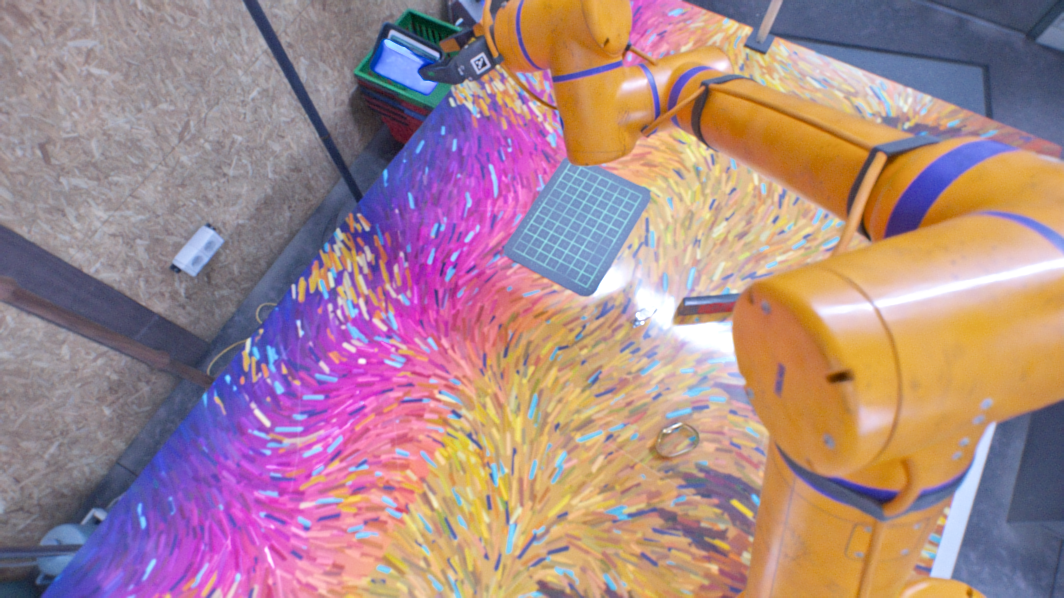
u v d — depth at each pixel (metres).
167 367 1.426
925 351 0.274
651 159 1.273
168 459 1.051
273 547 0.991
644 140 1.293
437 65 0.879
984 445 1.030
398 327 1.138
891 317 0.279
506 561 0.974
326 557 0.983
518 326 1.133
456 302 1.155
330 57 1.799
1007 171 0.365
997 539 1.625
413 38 0.933
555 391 1.082
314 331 1.139
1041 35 2.273
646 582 0.957
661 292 1.153
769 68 1.362
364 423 1.068
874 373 0.272
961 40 2.314
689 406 1.066
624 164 1.270
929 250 0.304
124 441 1.754
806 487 0.376
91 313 1.444
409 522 1.001
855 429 0.277
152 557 0.990
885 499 0.342
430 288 1.168
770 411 0.353
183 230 1.592
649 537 0.983
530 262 1.181
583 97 0.748
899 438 0.284
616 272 1.172
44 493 1.573
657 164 1.268
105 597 0.968
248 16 1.469
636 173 1.260
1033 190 0.342
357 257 1.198
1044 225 0.303
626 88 0.757
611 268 1.175
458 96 1.352
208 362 1.877
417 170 1.277
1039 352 0.281
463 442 1.051
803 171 0.523
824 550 0.400
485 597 0.954
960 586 0.684
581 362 1.102
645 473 1.023
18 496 1.503
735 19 2.385
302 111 1.797
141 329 1.609
